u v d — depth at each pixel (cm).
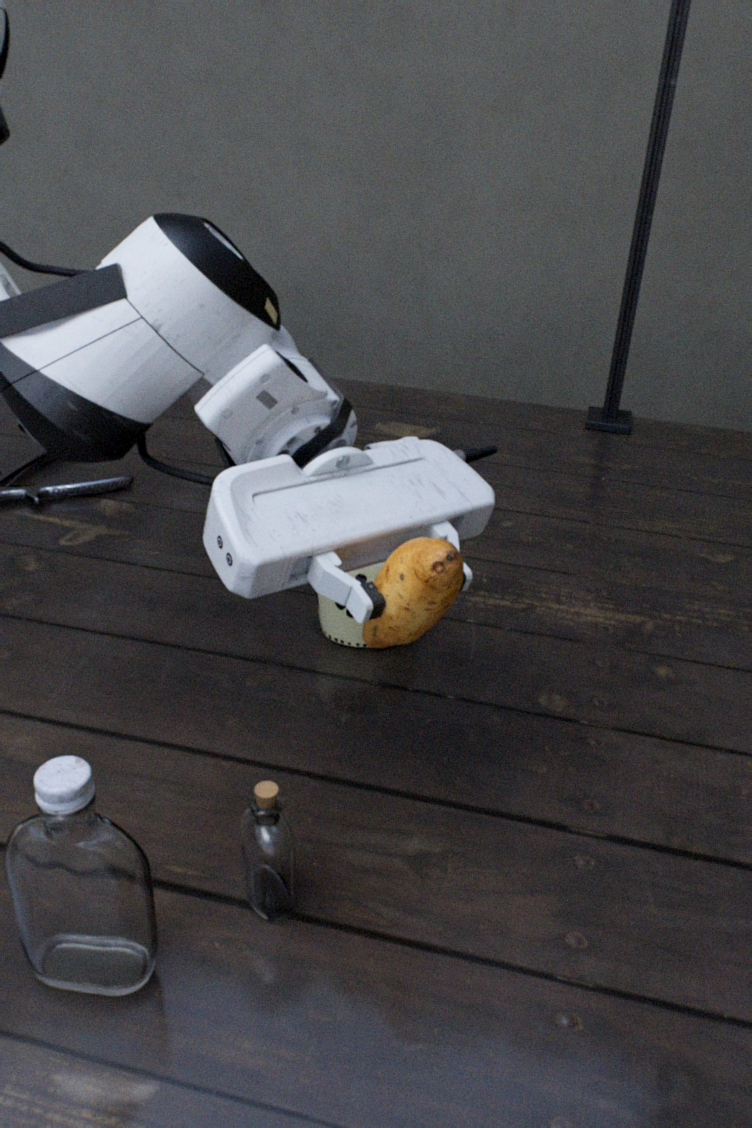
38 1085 52.0
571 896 64.4
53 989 56.9
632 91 167.1
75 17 182.0
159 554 99.6
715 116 166.0
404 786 72.5
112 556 98.8
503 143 175.7
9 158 198.3
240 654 85.6
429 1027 55.9
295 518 60.6
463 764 74.8
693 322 183.3
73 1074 52.6
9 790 70.3
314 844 67.3
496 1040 55.4
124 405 63.4
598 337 188.7
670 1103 52.7
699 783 74.2
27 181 199.8
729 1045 55.8
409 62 172.8
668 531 108.8
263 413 63.4
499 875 65.7
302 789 71.8
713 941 61.9
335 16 171.9
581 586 98.0
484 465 121.6
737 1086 53.7
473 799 71.7
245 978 58.1
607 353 189.8
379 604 59.0
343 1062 53.9
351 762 74.5
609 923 62.7
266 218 192.2
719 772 75.4
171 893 63.2
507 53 168.6
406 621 59.4
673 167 171.3
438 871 65.7
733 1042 55.9
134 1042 54.3
